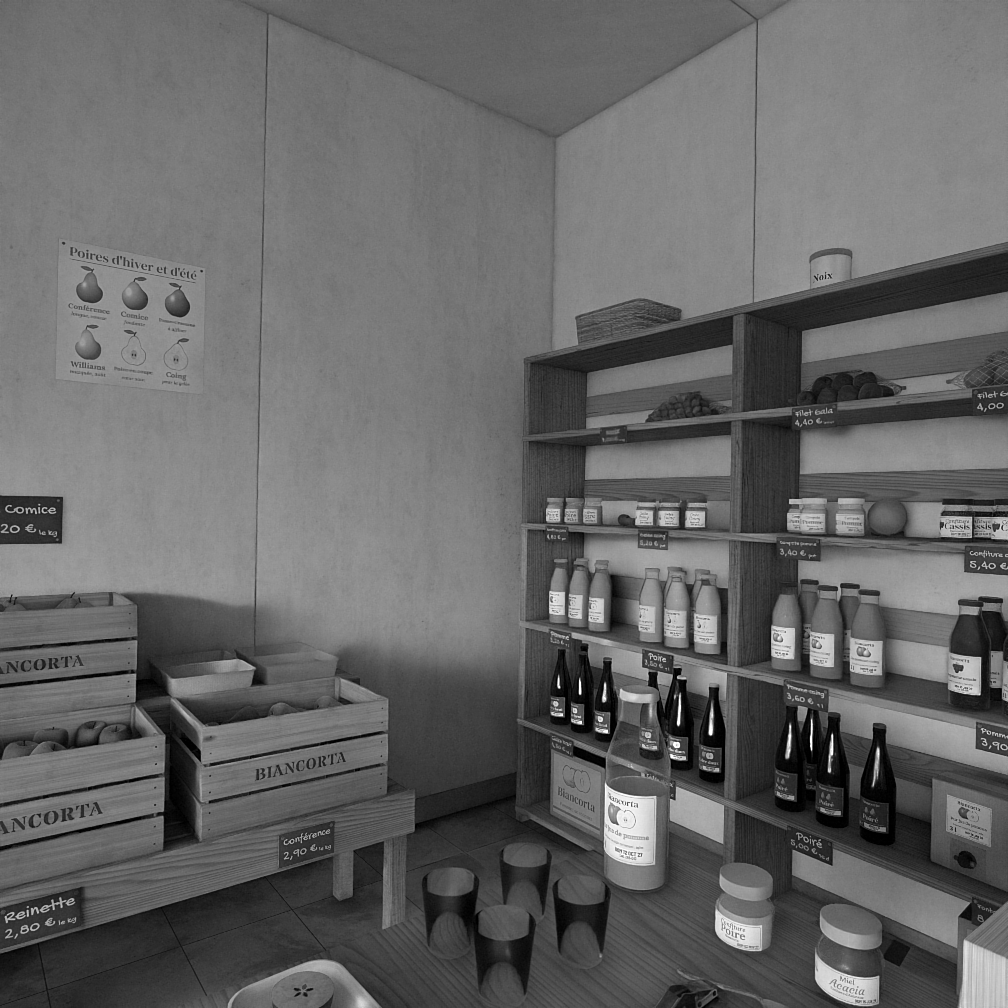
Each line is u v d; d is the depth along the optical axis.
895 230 2.124
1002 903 1.599
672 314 2.637
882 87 2.160
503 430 3.166
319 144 2.637
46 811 1.530
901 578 2.095
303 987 0.704
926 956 1.987
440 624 2.976
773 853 2.273
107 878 1.582
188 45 2.358
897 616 2.091
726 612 2.552
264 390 2.523
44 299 2.122
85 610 1.885
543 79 2.882
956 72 1.998
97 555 2.213
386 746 2.022
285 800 1.849
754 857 2.210
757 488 2.200
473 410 3.067
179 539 2.357
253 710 1.978
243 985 0.747
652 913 0.897
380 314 2.795
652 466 2.849
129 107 2.254
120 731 1.741
